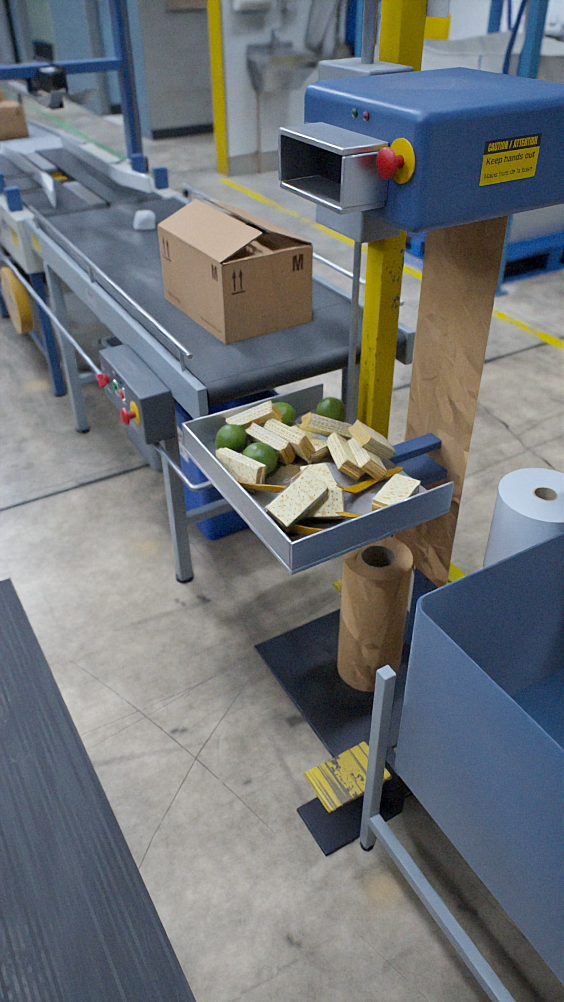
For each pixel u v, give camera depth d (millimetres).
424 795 1291
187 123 7316
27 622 2087
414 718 1236
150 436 1790
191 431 1481
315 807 1623
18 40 10267
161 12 6699
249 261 1717
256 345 1793
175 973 1370
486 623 1284
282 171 1190
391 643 1776
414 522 1337
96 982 1360
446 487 1329
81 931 1430
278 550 1254
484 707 1041
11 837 1582
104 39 7871
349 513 1271
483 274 1320
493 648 1346
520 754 999
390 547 1729
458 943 1291
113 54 7986
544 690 1507
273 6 5462
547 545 1250
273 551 1278
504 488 1398
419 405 1605
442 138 1015
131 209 2730
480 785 1115
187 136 7376
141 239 2450
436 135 1008
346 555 1708
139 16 6631
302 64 5530
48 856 1548
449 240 1369
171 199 2832
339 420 1566
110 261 2282
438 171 1040
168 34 6821
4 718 1828
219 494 2263
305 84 5995
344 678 1888
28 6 10670
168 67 6965
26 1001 1336
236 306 1760
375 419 1823
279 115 6019
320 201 1114
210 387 1636
